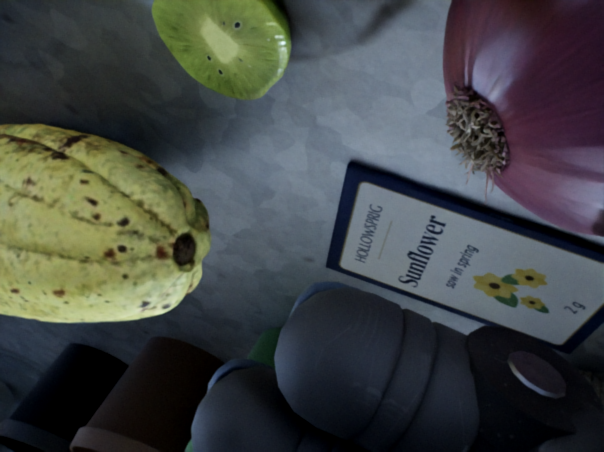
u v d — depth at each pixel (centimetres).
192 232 26.8
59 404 56.4
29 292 26.8
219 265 38.8
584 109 12.1
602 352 32.4
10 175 26.9
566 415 8.9
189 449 39.2
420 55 21.9
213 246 37.2
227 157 30.0
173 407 47.8
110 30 26.0
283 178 29.9
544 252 27.3
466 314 33.2
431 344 9.2
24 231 25.9
